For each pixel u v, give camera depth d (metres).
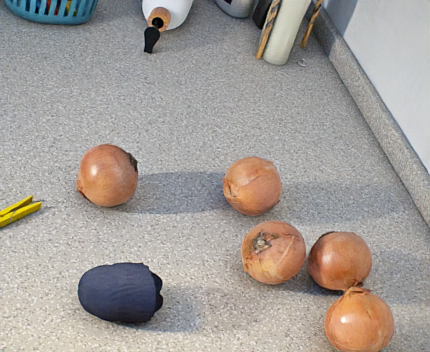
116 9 1.517
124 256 1.044
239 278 1.068
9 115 1.200
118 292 0.925
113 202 1.075
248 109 1.377
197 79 1.407
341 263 1.046
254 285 1.065
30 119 1.206
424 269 1.178
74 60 1.354
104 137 1.219
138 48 1.434
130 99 1.310
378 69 1.454
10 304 0.940
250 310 1.030
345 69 1.522
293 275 1.046
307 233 1.172
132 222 1.096
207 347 0.967
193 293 1.027
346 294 1.001
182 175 1.198
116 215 1.098
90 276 0.939
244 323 1.010
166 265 1.051
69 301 0.966
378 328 0.972
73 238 1.045
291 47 1.504
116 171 1.059
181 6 1.464
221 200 1.178
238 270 1.078
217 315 1.009
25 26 1.394
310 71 1.529
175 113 1.313
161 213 1.124
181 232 1.105
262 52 1.506
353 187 1.285
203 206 1.158
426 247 1.218
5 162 1.121
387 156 1.373
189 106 1.338
